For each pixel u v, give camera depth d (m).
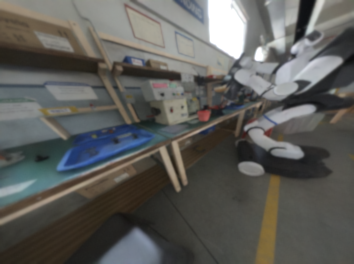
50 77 0.548
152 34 0.831
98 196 0.690
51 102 0.577
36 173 0.278
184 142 1.290
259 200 0.650
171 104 0.634
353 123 1.448
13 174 0.283
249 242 0.470
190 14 1.014
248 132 0.822
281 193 0.681
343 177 0.758
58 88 0.578
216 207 0.631
